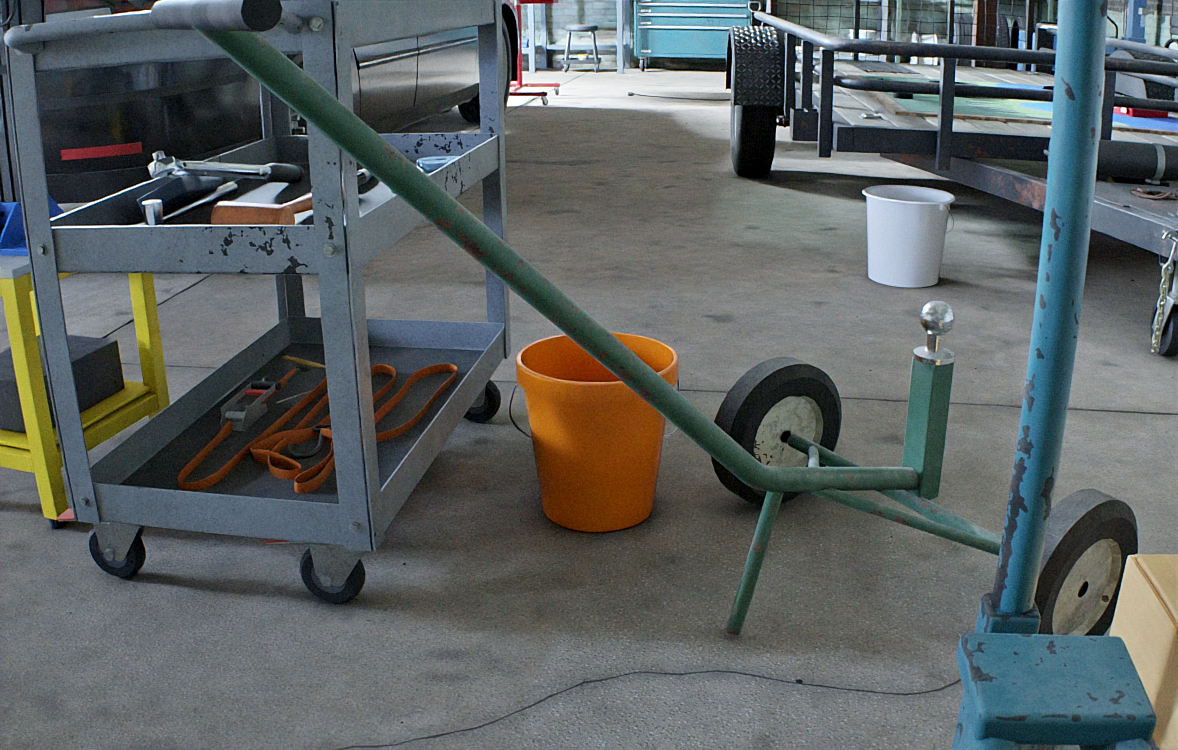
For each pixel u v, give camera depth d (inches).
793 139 140.21
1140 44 175.45
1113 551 54.76
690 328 112.65
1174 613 33.01
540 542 71.08
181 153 124.90
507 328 88.60
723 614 62.69
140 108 118.48
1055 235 27.73
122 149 119.26
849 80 123.92
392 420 76.34
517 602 64.27
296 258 54.46
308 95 39.00
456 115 288.07
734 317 116.08
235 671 57.39
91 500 61.87
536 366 74.40
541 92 304.58
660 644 59.97
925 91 121.40
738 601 59.48
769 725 52.96
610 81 376.85
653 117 278.25
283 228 54.00
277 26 50.35
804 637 60.20
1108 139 119.47
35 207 55.69
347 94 51.75
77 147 118.47
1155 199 105.34
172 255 55.53
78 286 133.50
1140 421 88.08
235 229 54.44
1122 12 357.00
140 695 54.97
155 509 61.45
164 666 57.57
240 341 110.77
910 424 63.28
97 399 78.33
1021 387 96.02
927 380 61.43
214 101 128.87
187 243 55.15
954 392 95.04
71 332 115.14
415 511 75.28
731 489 73.66
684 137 243.42
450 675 57.41
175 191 60.13
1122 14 357.32
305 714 54.02
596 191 182.85
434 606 63.87
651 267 135.68
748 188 185.16
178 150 124.26
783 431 73.55
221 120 131.06
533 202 174.67
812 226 157.49
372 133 40.95
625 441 69.19
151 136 120.49
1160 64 115.72
